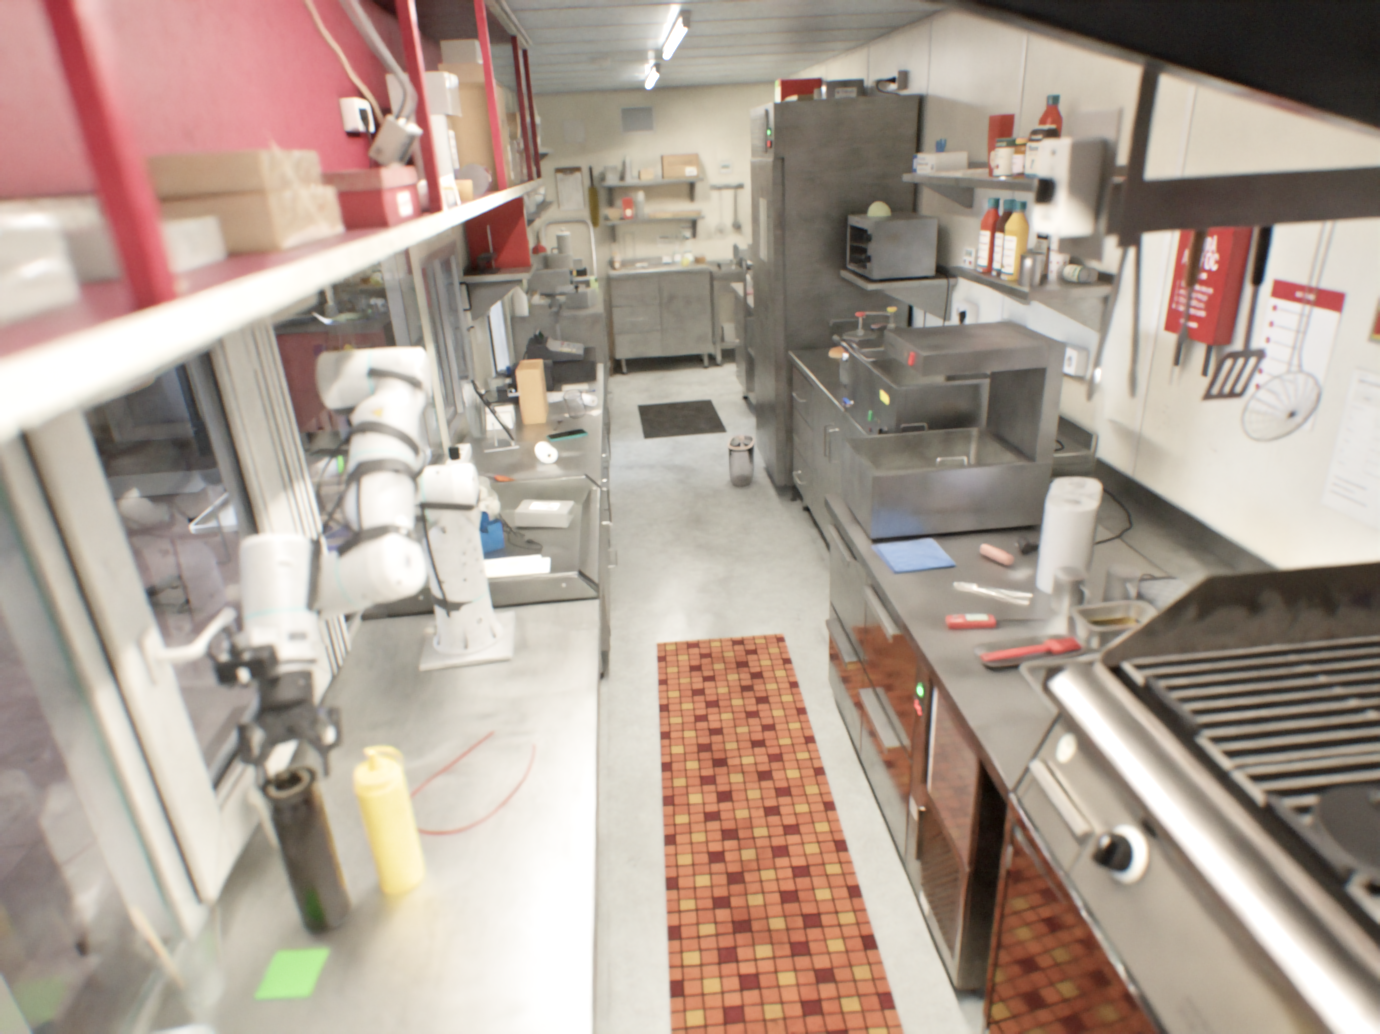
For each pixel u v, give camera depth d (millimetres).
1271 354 1982
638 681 3221
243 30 1743
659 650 3406
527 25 3483
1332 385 1819
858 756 2765
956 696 1713
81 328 597
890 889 2269
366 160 2553
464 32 3578
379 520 1329
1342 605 1333
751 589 3845
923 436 2614
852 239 4103
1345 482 1805
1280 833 1011
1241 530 2130
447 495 1820
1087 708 1260
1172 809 1068
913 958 2075
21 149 1053
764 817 2529
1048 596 2062
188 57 1500
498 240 4147
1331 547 1857
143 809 1172
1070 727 1343
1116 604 1887
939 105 3820
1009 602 2045
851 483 2537
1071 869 1261
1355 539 1793
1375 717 1170
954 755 1788
